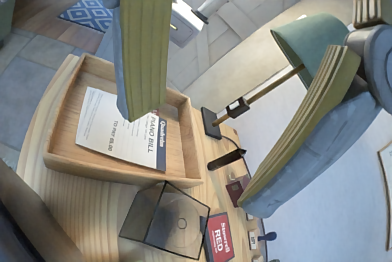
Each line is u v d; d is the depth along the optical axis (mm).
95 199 177
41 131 155
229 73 689
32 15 694
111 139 227
